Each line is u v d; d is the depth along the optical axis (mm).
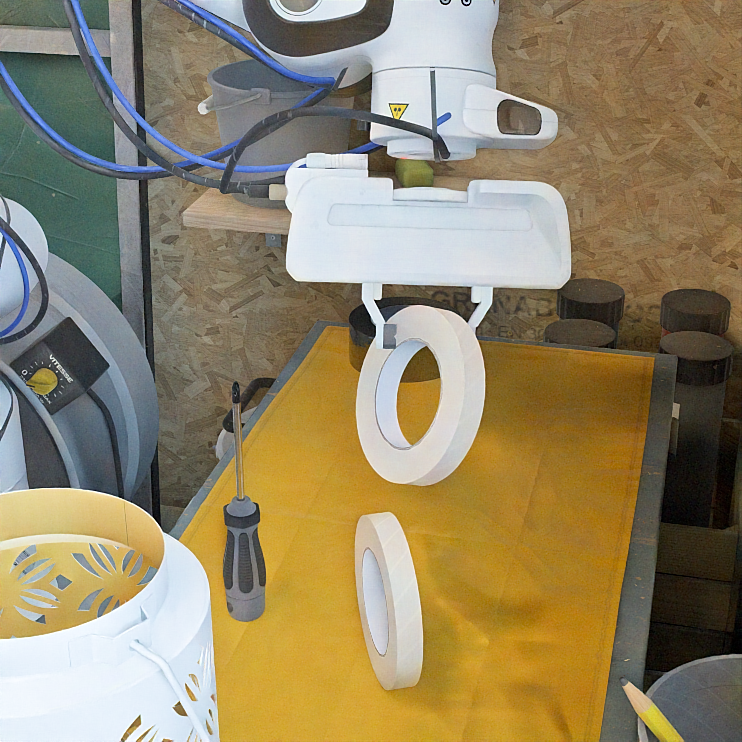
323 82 1014
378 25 950
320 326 1631
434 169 2006
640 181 1941
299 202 980
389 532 986
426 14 949
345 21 946
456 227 980
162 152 2098
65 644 469
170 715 493
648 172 1933
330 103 1812
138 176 1096
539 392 1472
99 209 2018
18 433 1292
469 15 953
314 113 911
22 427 1751
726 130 1883
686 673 585
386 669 1003
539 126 958
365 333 1490
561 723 993
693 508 1785
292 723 994
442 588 1146
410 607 958
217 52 2011
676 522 1794
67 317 1761
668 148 1912
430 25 950
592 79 1898
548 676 1041
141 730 483
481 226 980
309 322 2160
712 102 1872
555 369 1522
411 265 979
